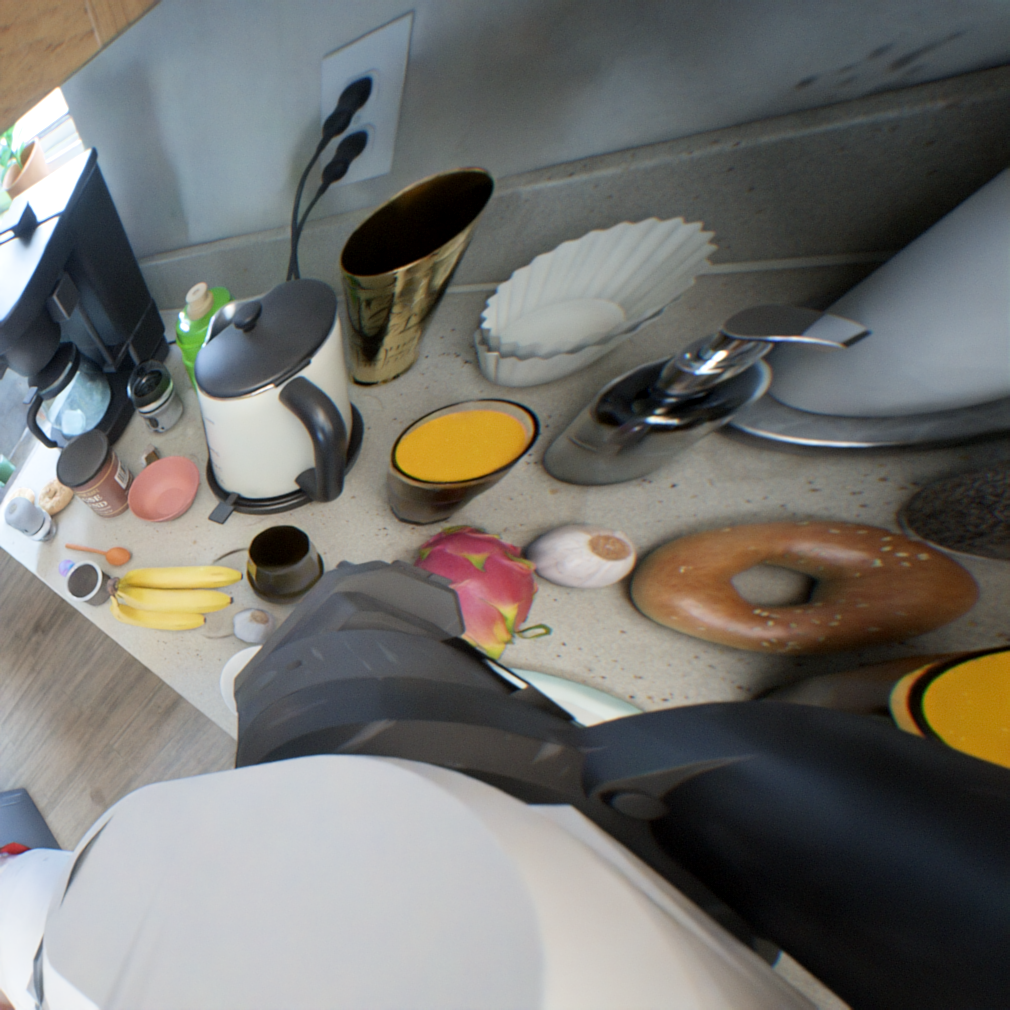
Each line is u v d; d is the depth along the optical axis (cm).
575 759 6.7
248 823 6.5
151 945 6.0
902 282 19.9
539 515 32.4
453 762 7.3
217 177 45.7
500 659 31.9
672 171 26.7
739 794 5.2
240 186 45.2
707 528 26.9
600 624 28.9
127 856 8.6
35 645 189.9
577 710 27.9
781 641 22.8
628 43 24.6
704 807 5.5
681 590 25.3
